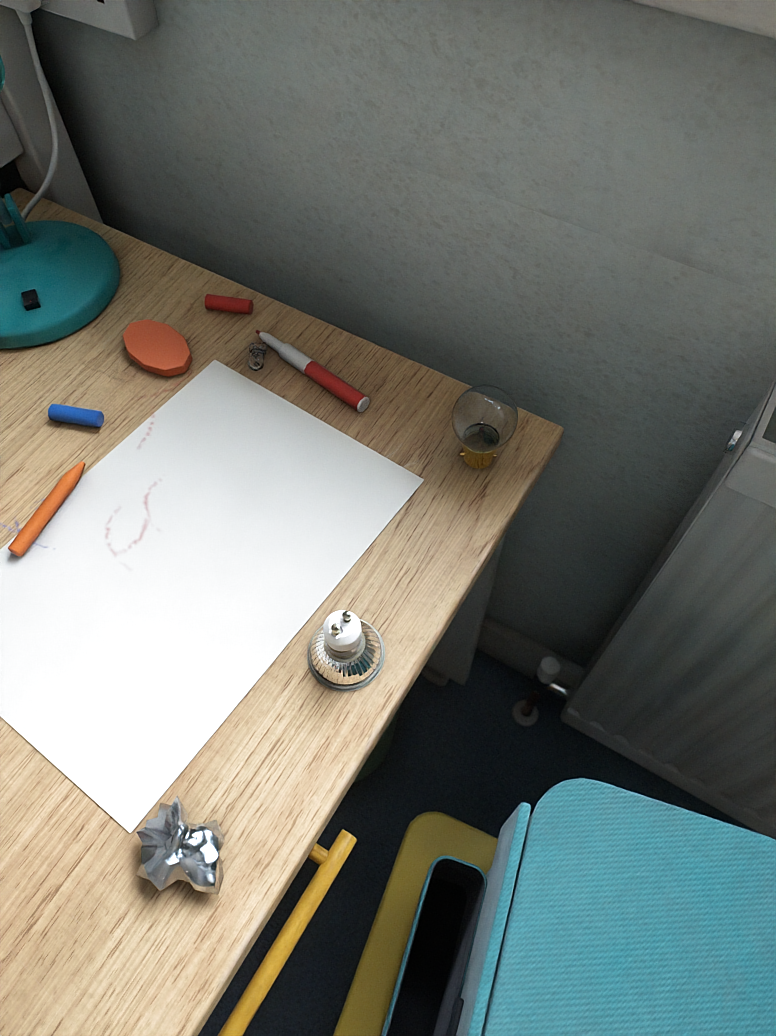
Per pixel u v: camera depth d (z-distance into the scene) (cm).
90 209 76.8
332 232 64.9
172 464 54.0
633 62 41.2
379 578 48.9
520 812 37.5
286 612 47.6
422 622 47.2
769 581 53.6
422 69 48.5
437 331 67.2
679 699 74.3
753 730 70.8
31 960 37.4
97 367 59.4
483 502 52.0
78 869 39.6
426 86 49.3
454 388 57.8
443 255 59.9
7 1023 36.0
